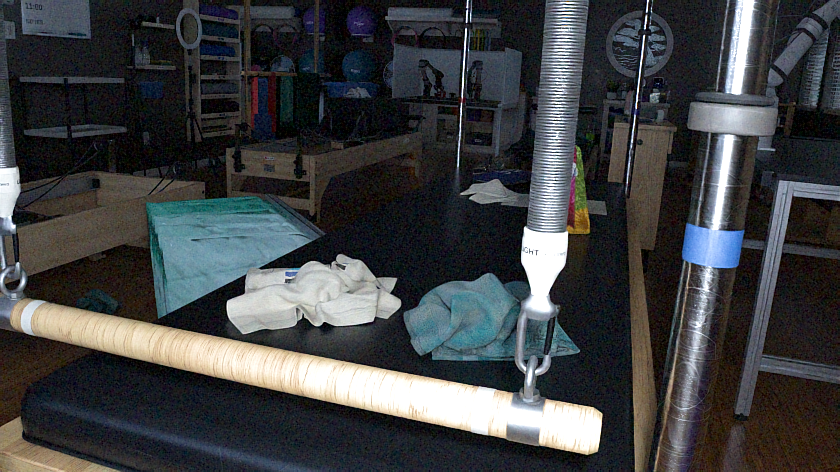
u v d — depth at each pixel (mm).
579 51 366
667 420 393
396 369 765
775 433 1869
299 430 623
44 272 2973
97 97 4930
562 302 1026
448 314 842
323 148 5576
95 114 4932
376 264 1181
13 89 4198
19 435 691
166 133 5774
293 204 4169
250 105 7025
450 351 810
